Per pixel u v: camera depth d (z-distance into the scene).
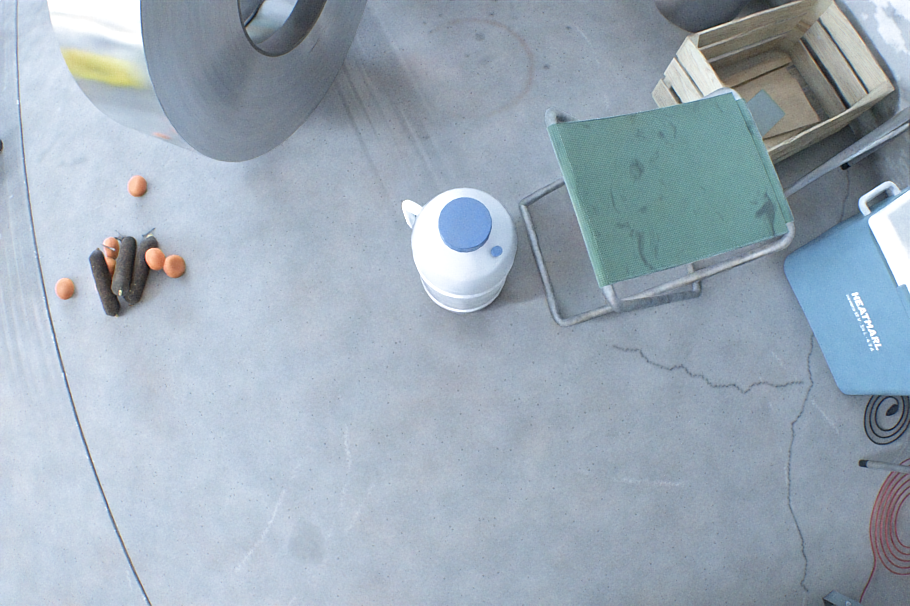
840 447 1.084
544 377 1.105
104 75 0.661
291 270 1.135
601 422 1.090
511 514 1.051
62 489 1.024
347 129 1.200
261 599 1.000
